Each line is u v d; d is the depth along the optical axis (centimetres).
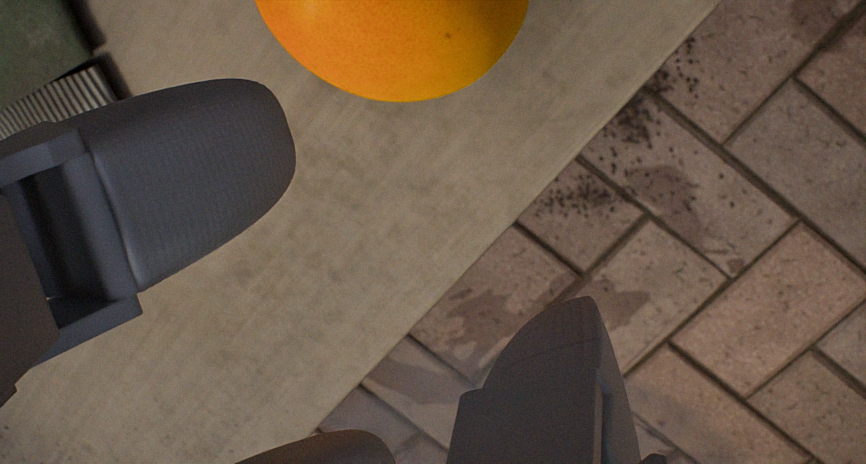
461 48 30.9
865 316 139.8
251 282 44.4
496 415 13.9
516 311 155.0
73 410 51.2
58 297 19.2
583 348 15.0
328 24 30.2
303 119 40.3
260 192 19.5
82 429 51.6
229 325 45.8
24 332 16.6
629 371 154.6
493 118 38.0
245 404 47.6
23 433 53.1
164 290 46.0
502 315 156.0
